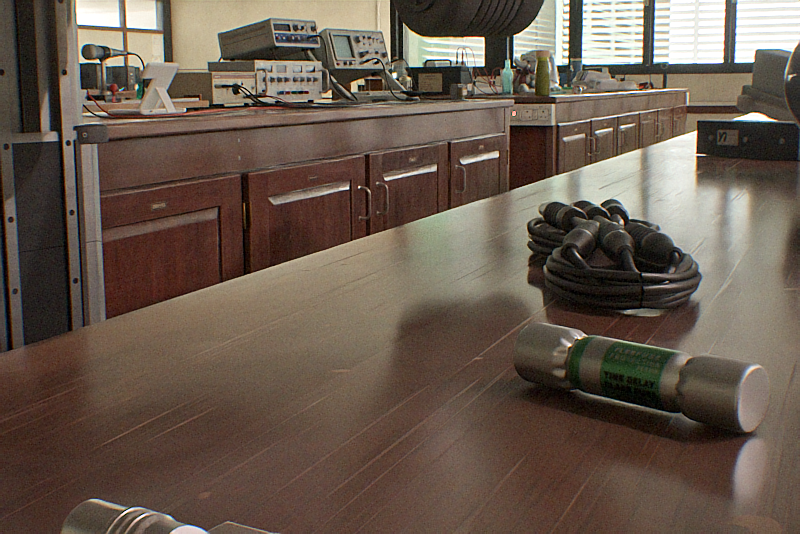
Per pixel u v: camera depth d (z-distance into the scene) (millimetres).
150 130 2016
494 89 5408
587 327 296
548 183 713
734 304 325
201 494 178
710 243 446
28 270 928
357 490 179
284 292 350
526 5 807
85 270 972
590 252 341
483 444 202
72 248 956
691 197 620
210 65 3601
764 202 591
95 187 982
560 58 10495
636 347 221
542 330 236
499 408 224
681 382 209
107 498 177
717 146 947
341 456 196
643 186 687
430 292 348
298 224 2578
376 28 15564
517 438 205
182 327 301
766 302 327
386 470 189
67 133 942
